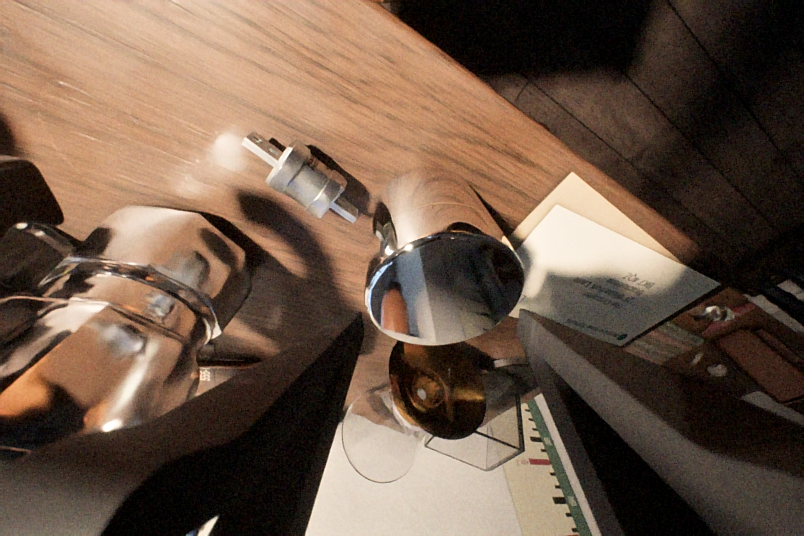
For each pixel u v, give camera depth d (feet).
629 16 2.405
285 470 0.205
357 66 0.423
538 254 0.696
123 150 0.475
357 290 0.754
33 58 0.388
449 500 1.320
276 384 0.182
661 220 0.678
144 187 0.521
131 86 0.417
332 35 0.397
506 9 2.310
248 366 0.919
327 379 0.232
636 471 0.188
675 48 2.589
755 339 3.121
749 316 3.104
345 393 0.270
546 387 0.250
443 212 0.390
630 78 2.726
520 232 0.652
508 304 0.449
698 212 3.922
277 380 0.186
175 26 0.378
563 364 0.220
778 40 2.612
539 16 2.357
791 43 2.637
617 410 0.165
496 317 0.471
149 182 0.515
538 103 2.811
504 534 1.334
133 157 0.484
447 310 0.447
